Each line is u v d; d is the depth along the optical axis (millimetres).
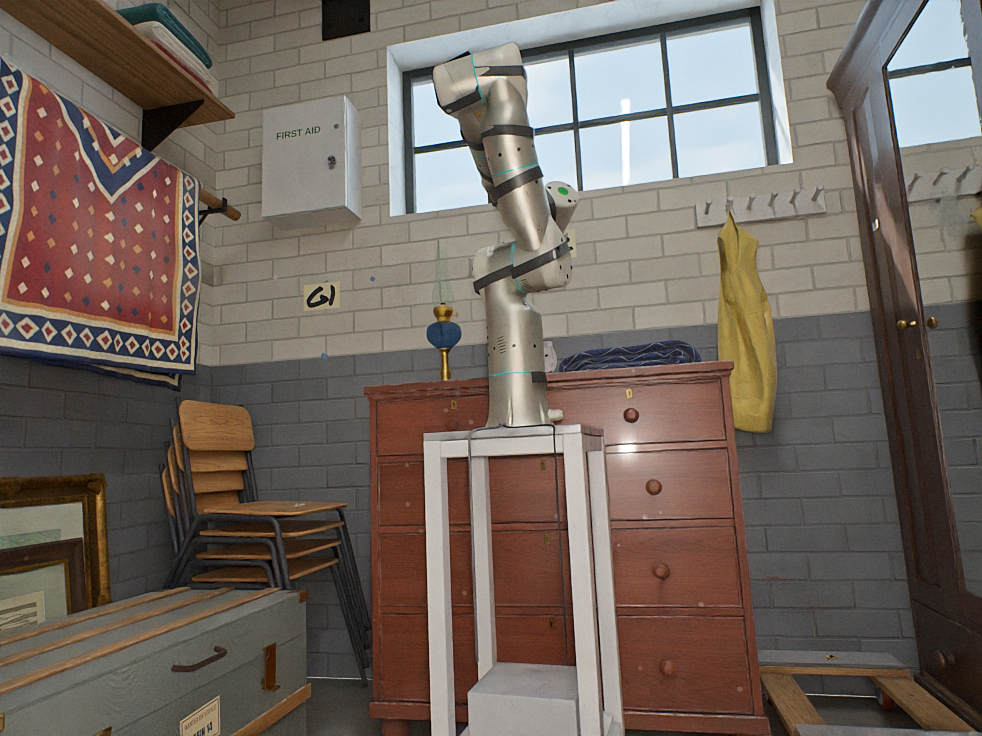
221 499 2215
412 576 1733
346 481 2367
